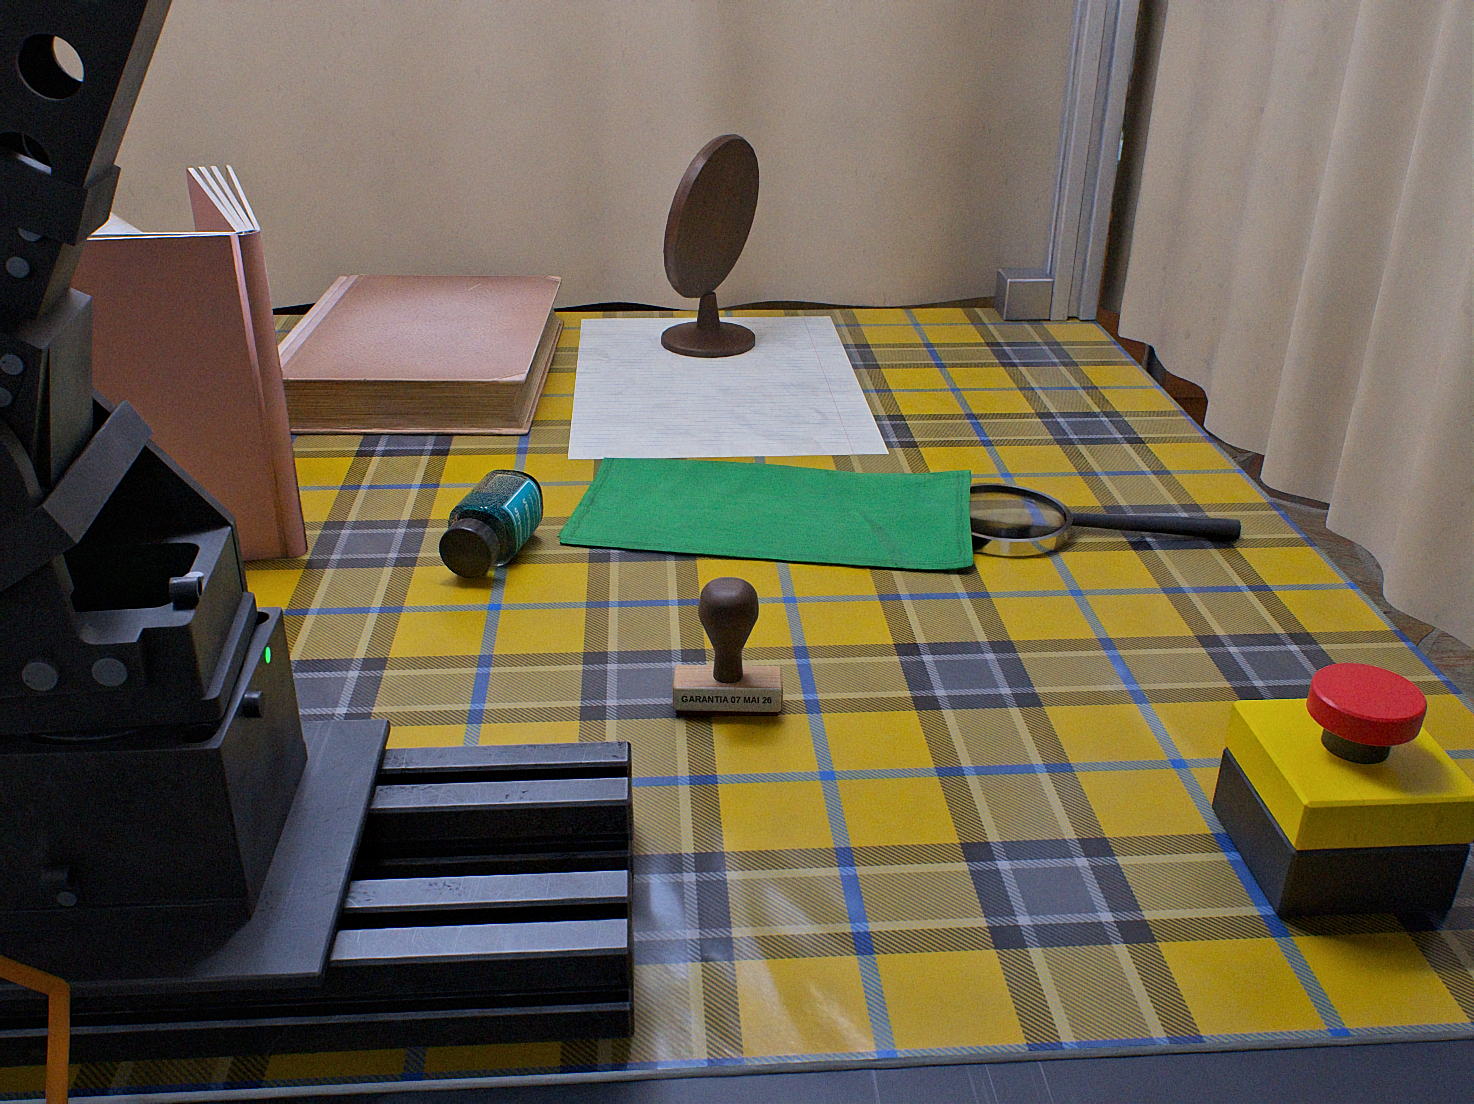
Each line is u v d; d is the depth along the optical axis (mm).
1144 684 656
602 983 443
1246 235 882
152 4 350
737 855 541
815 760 598
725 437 923
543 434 924
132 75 363
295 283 1165
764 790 579
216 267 683
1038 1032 462
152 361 698
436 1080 442
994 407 980
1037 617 712
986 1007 472
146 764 411
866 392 1003
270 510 746
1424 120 703
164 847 425
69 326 385
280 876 458
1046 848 547
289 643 680
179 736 415
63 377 385
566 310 1390
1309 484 845
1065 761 600
